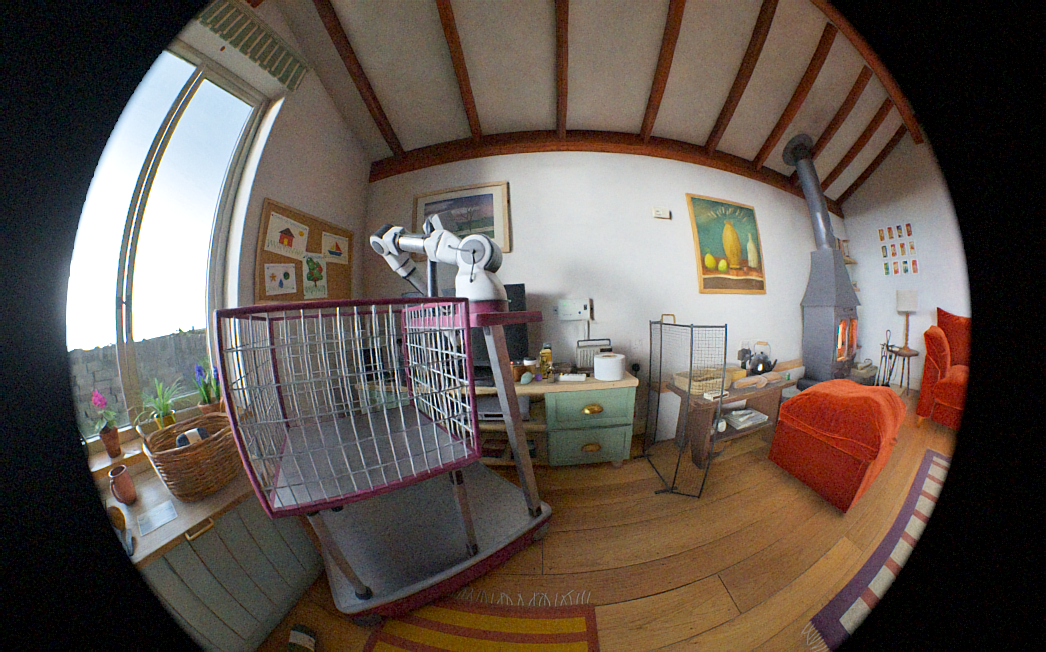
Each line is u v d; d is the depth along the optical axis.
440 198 1.526
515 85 1.089
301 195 0.938
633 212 1.454
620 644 0.268
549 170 1.476
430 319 0.778
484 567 0.554
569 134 1.423
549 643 0.311
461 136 1.458
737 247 1.380
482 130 1.424
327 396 1.193
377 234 0.803
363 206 1.535
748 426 1.027
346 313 0.775
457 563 0.519
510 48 0.836
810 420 0.576
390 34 0.618
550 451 1.163
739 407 1.332
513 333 1.379
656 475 1.052
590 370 1.347
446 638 0.316
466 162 1.511
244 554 0.199
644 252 1.468
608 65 0.901
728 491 0.761
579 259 1.503
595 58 0.868
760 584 0.253
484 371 1.449
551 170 1.475
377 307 1.622
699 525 0.641
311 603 0.283
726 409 1.342
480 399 1.446
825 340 0.962
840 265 0.859
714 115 1.035
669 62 0.737
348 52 0.612
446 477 0.983
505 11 0.598
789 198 1.286
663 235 1.448
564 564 0.620
